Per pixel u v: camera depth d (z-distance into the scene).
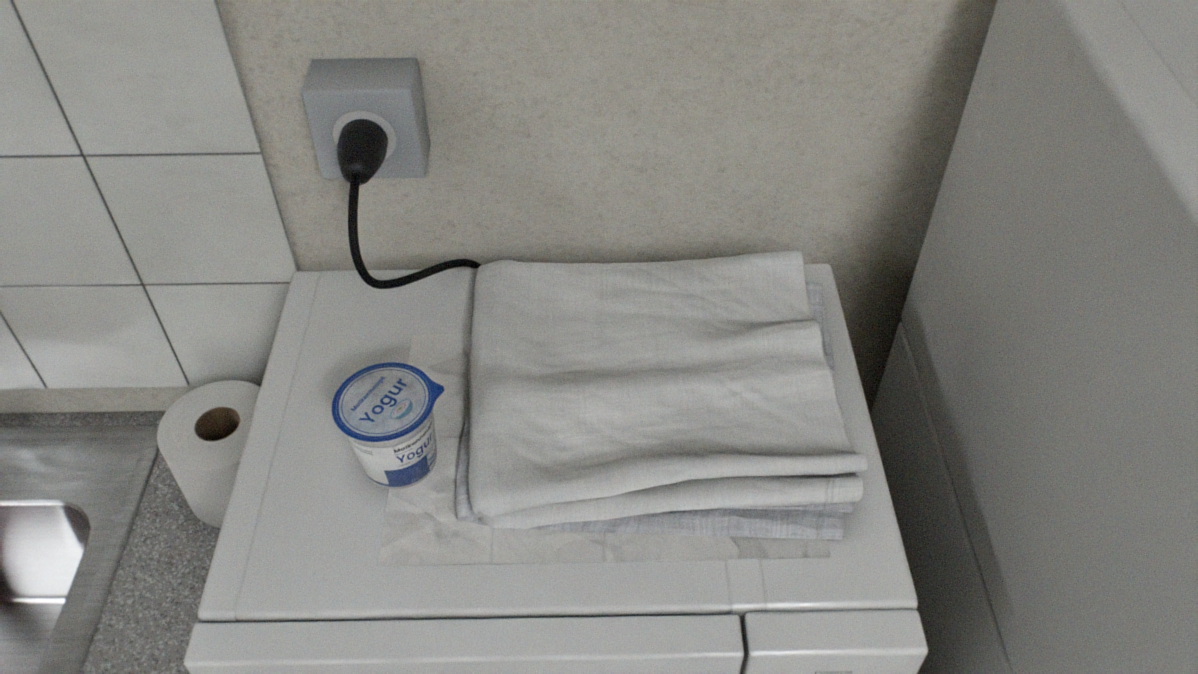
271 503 0.694
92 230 0.904
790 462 0.672
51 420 1.091
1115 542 0.565
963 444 0.794
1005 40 0.703
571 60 0.796
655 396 0.726
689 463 0.666
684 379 0.733
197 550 0.978
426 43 0.783
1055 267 0.633
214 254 0.927
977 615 0.770
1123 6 0.622
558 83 0.811
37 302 0.968
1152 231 0.523
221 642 0.625
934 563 0.865
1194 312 0.488
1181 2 0.624
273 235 0.912
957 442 0.807
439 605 0.640
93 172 0.857
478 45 0.785
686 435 0.711
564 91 0.816
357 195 0.738
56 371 1.041
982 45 0.793
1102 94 0.572
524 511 0.665
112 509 1.009
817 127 0.846
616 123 0.840
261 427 0.740
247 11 0.761
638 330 0.782
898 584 0.649
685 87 0.816
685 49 0.791
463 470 0.697
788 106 0.830
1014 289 0.694
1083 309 0.598
